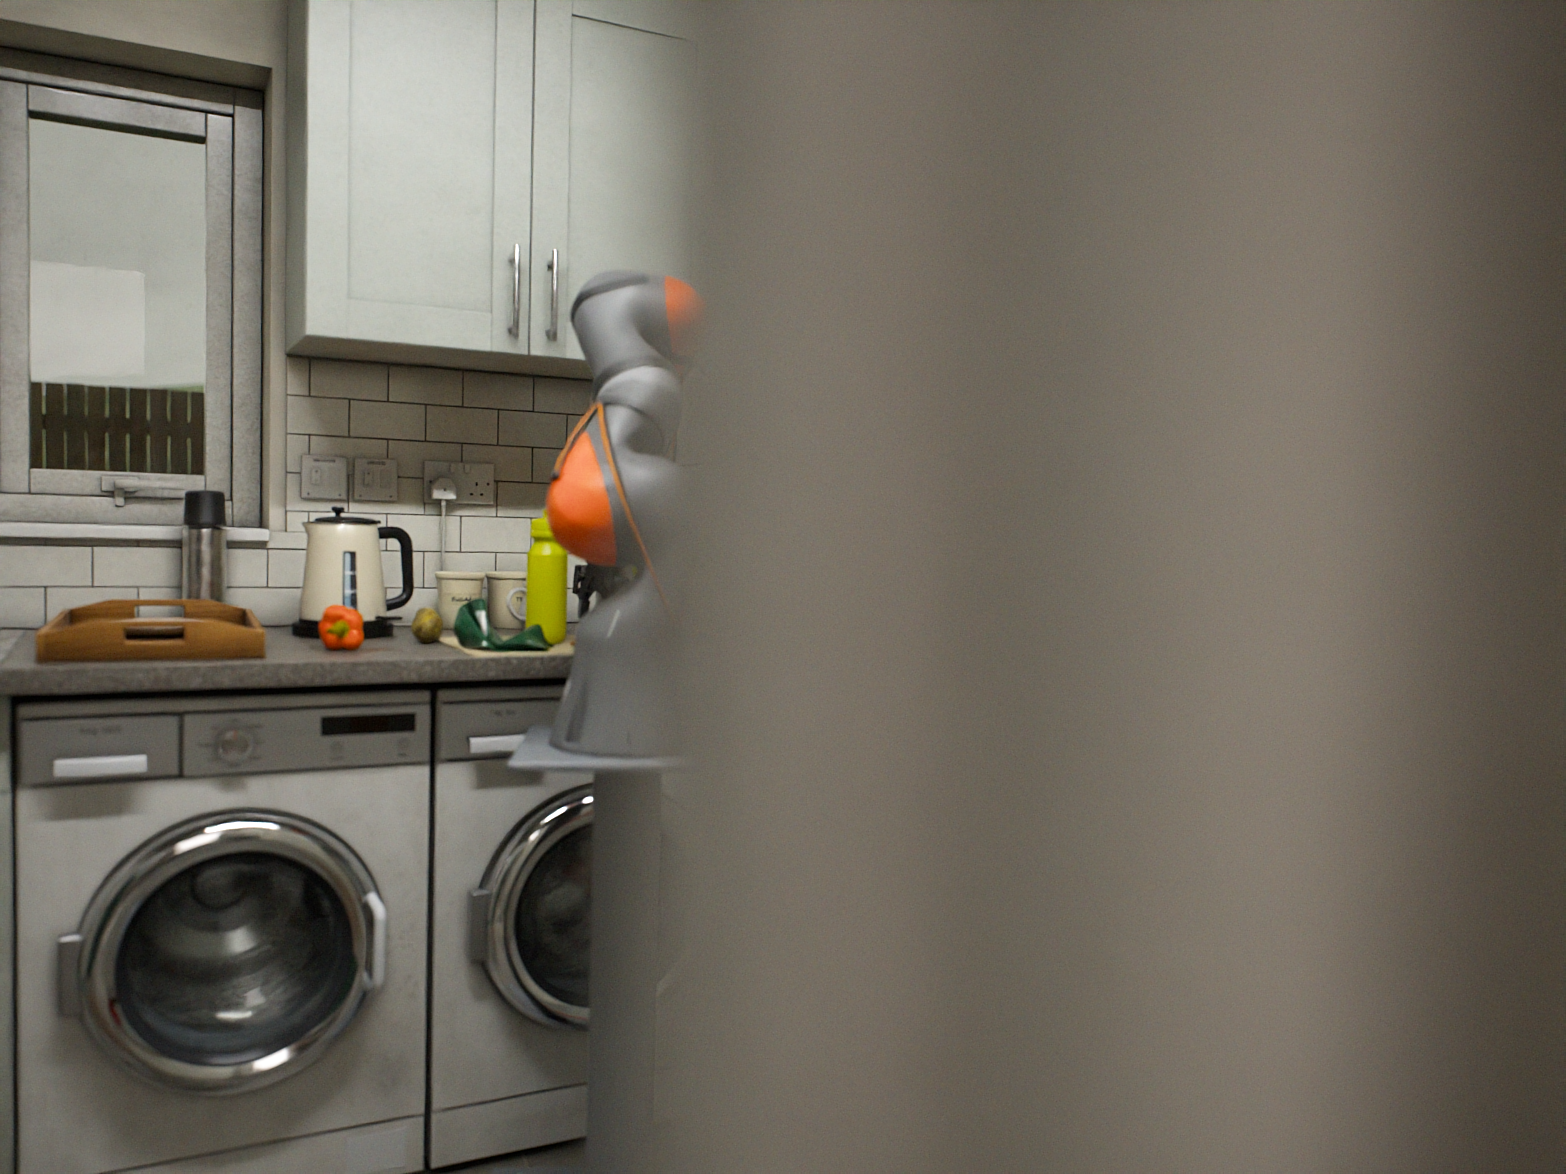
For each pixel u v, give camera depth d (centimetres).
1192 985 9.0
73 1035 188.4
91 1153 190.6
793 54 11.3
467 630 214.7
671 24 17.0
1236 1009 9.2
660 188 17.3
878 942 11.8
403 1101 212.1
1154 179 9.0
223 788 195.8
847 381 11.3
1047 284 10.0
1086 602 9.6
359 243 222.5
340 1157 208.1
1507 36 9.9
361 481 253.6
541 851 215.9
